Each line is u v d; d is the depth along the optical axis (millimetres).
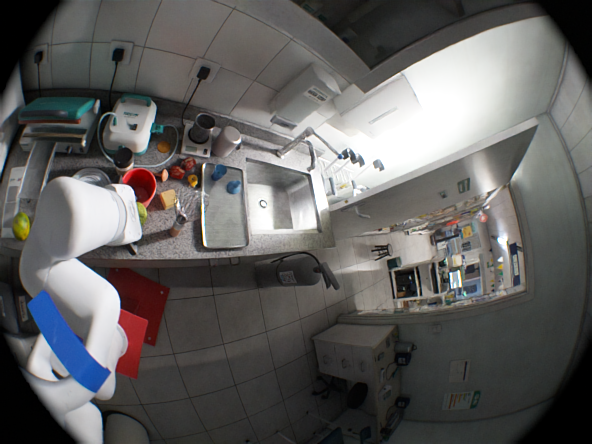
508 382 485
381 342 1307
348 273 2505
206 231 586
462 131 973
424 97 698
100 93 329
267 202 1049
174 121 596
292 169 977
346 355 1411
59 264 75
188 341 1047
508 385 465
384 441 893
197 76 453
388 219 1483
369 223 1529
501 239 3736
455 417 722
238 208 694
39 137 152
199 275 1293
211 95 575
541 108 481
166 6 203
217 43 384
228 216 657
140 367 717
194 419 739
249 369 1247
